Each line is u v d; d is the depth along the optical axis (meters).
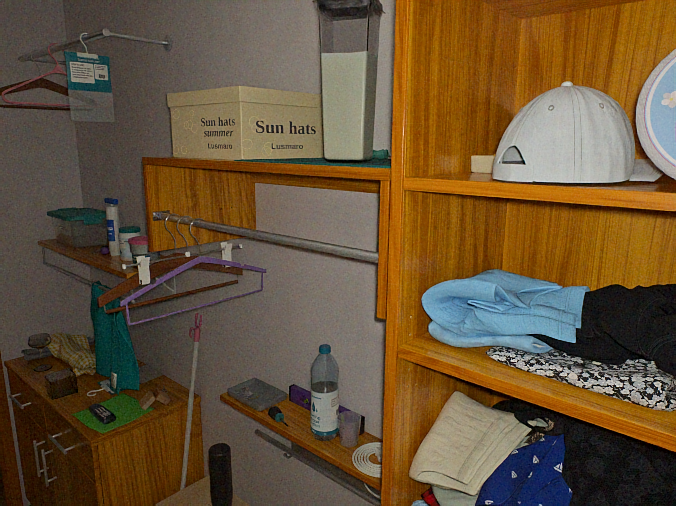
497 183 0.683
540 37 0.982
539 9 0.924
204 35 1.705
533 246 1.055
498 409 1.009
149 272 1.278
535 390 0.694
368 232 1.361
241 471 1.980
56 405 2.011
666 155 0.555
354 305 1.437
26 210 2.414
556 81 0.975
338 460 1.349
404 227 0.807
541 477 0.836
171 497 1.995
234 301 1.830
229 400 1.660
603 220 0.958
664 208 0.559
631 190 0.579
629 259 0.938
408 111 0.768
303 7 1.391
